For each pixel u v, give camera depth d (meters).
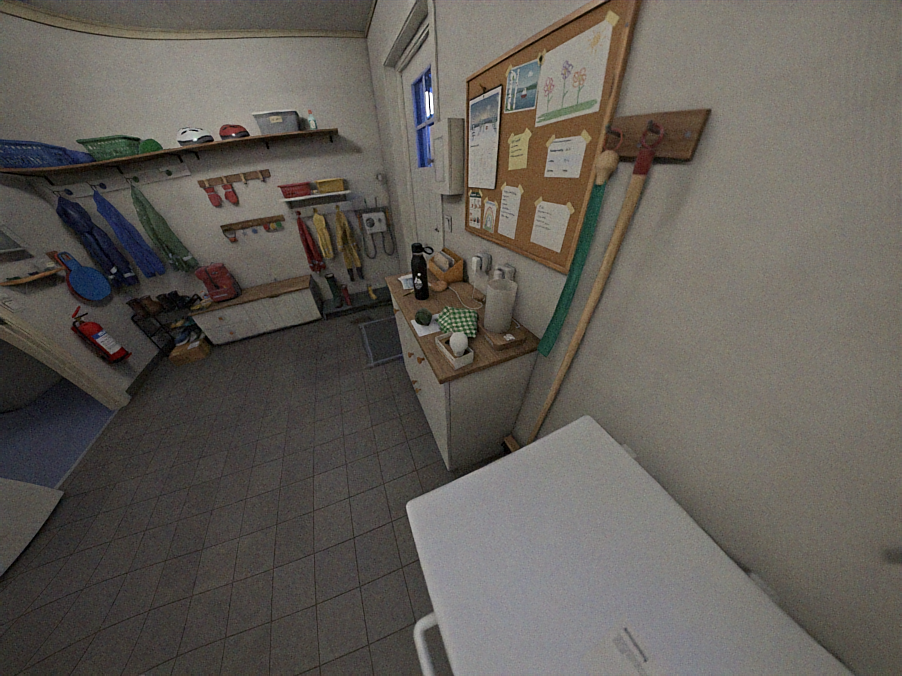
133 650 0.693
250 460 1.351
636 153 0.377
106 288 1.711
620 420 0.590
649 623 0.279
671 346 0.432
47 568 0.872
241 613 0.801
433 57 0.874
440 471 1.274
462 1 0.632
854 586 0.253
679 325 0.409
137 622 0.749
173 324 2.147
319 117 1.859
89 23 1.117
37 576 0.853
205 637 0.732
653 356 0.471
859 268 0.203
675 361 0.431
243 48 1.421
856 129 0.188
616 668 0.249
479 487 0.463
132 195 1.548
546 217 0.627
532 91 0.531
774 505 0.310
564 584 0.332
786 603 0.311
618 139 0.396
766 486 0.318
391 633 0.773
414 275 1.015
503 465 0.496
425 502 0.446
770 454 0.309
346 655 0.721
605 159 0.395
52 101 1.209
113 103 1.307
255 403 1.713
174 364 2.141
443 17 0.743
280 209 2.154
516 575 0.348
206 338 2.493
